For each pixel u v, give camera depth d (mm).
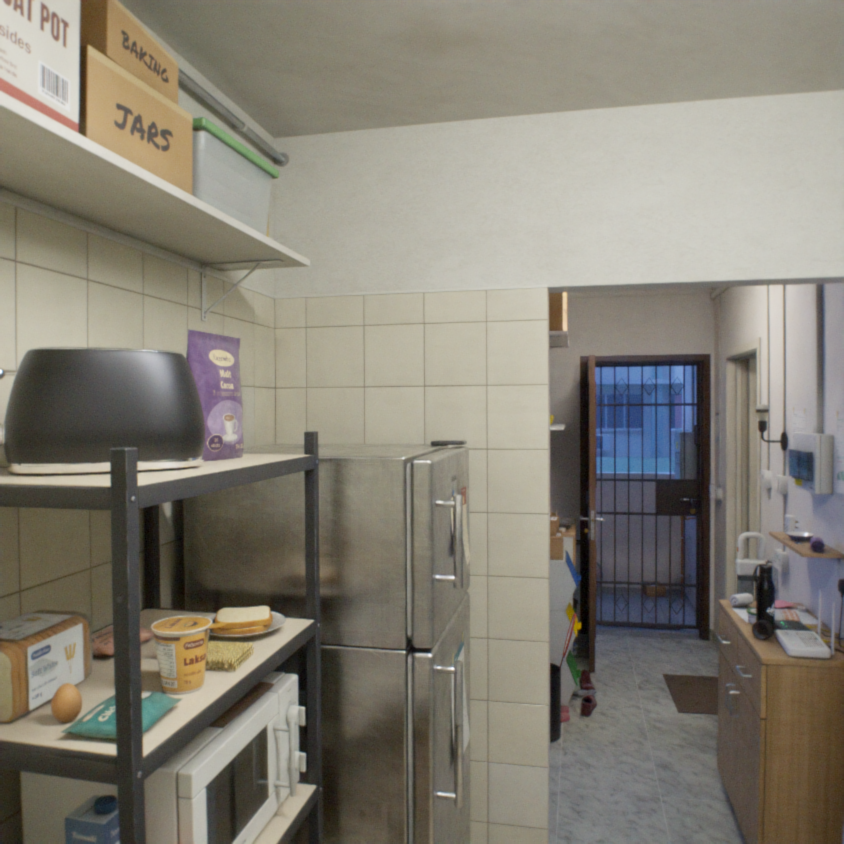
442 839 1732
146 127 1271
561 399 5527
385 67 1915
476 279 2276
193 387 1209
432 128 2300
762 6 1608
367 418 2359
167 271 1784
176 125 1359
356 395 2366
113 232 1572
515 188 2245
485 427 2275
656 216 2155
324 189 2381
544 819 2250
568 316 5508
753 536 3647
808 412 3118
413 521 1632
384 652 1650
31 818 1197
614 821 2975
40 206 1352
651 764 3457
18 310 1299
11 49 945
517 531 2258
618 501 6942
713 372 5285
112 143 1184
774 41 1766
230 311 2112
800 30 1710
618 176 2177
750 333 4169
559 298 3784
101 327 1532
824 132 2050
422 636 1630
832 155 2046
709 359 5280
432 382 2310
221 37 1746
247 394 2221
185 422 1174
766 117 2083
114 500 914
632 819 2987
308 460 1532
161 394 1149
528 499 2249
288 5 1609
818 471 2819
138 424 1121
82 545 1469
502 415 2263
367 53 1837
